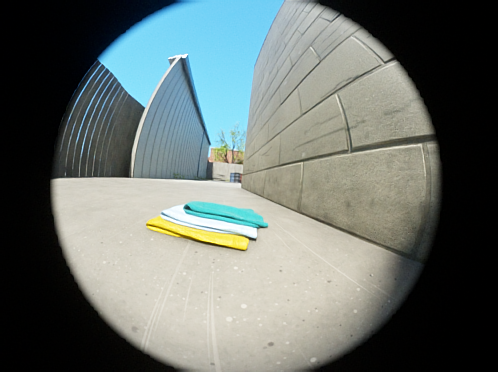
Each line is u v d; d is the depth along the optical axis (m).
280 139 0.589
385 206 0.097
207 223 0.177
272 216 0.341
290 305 0.053
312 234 0.205
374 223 0.117
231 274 0.095
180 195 0.527
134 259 0.066
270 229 0.235
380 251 0.076
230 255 0.131
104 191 0.237
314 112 0.306
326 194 0.273
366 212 0.142
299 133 0.410
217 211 0.222
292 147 0.465
